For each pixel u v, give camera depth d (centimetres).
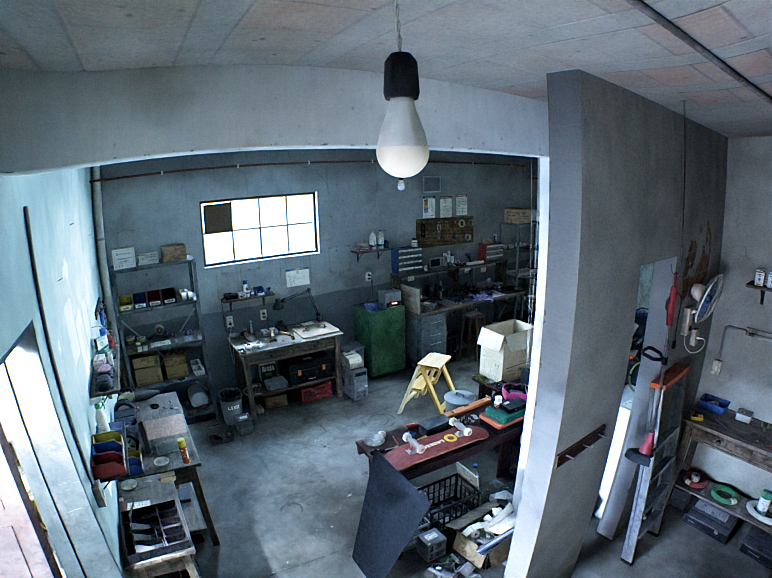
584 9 82.9
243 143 139.9
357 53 132.1
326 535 298.6
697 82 128.8
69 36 80.2
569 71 141.9
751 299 252.2
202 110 129.6
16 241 114.9
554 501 191.0
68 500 138.3
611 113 154.1
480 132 193.2
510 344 402.9
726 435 241.2
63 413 143.0
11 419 123.0
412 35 114.0
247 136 140.1
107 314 404.1
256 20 93.0
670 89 145.5
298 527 306.1
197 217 448.5
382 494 251.3
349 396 518.8
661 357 197.6
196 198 443.4
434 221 617.1
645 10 75.0
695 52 99.6
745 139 237.3
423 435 291.5
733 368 268.9
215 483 352.9
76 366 193.8
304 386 548.3
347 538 295.9
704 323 270.6
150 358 416.5
